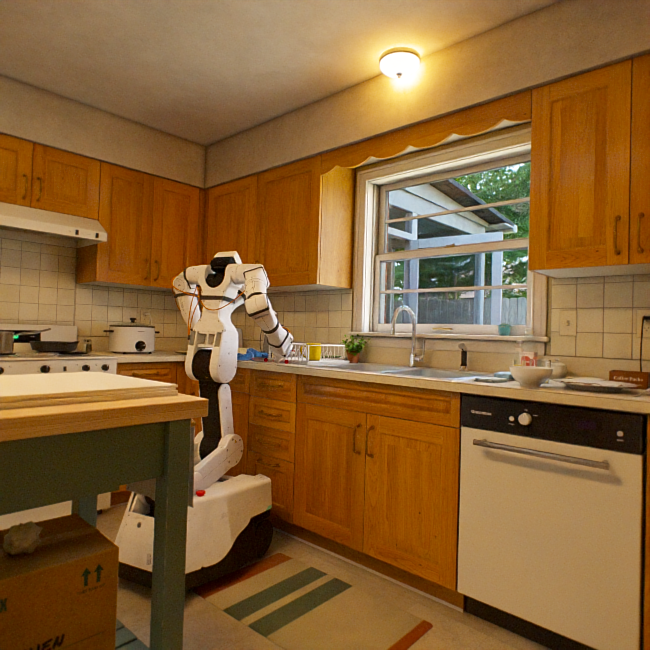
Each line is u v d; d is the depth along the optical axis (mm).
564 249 1938
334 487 2331
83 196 3029
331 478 2346
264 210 3198
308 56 2407
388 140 2538
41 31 2269
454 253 2695
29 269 3087
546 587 1662
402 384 2049
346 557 2348
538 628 1755
